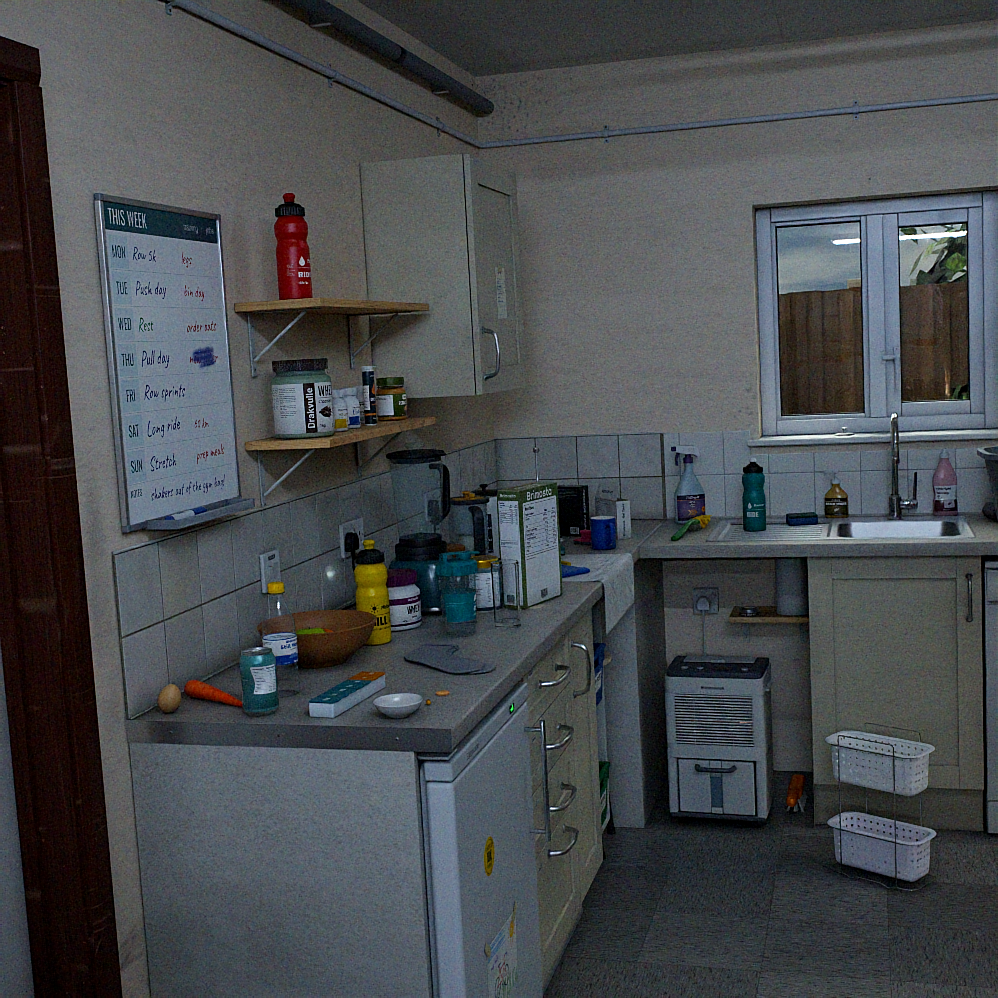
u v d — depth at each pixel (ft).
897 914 11.597
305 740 7.642
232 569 9.269
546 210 15.491
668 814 14.333
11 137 7.011
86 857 7.472
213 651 8.975
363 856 7.641
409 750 7.478
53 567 7.281
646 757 14.225
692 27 13.619
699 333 15.201
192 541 8.727
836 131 14.545
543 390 15.763
